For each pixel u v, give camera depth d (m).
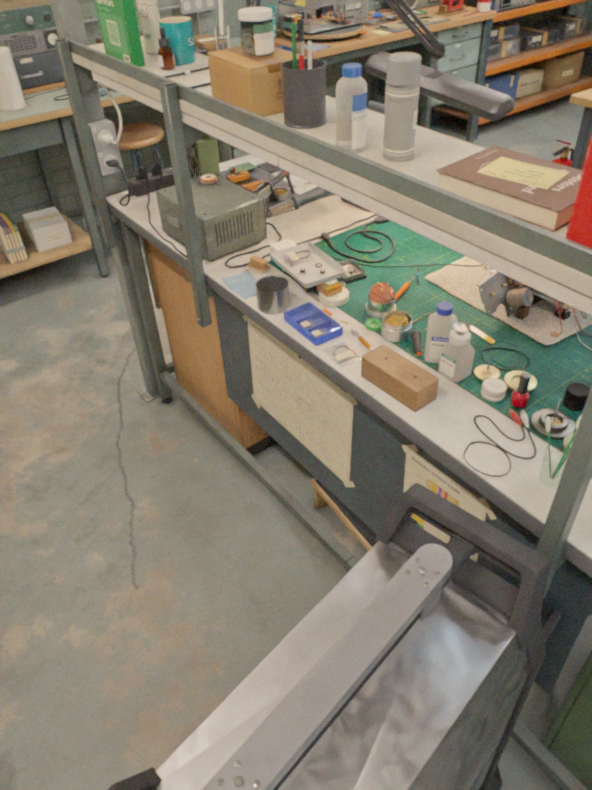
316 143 1.044
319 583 1.898
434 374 1.283
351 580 1.001
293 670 0.894
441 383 1.261
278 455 2.307
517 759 1.516
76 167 2.956
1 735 1.596
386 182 0.951
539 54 4.702
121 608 1.856
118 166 1.892
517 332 1.379
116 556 1.995
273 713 0.738
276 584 1.900
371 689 0.870
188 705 1.638
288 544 2.009
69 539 2.051
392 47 3.727
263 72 1.187
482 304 1.456
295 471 2.245
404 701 0.856
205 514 2.111
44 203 3.542
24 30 2.810
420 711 0.846
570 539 0.969
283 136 1.108
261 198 1.660
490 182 0.887
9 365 2.775
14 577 1.948
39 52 2.889
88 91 1.835
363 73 4.428
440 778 0.848
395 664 0.895
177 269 2.012
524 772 1.495
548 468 1.081
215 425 2.204
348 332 1.405
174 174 1.446
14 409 2.549
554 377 1.259
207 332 2.032
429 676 0.881
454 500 1.253
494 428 1.159
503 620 0.941
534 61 4.702
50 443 2.393
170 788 0.785
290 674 0.889
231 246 1.671
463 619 0.944
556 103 5.310
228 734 0.831
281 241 1.639
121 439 2.398
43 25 2.845
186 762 0.807
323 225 1.811
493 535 0.957
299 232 1.782
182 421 2.463
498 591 0.965
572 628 1.129
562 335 1.357
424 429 1.163
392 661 0.899
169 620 1.822
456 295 1.491
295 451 1.770
